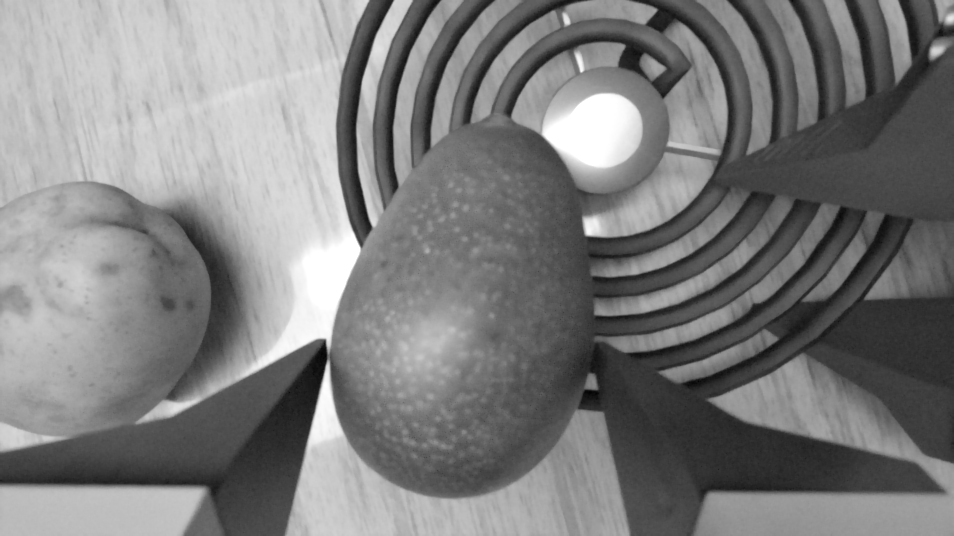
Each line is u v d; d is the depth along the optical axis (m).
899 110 0.103
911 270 0.193
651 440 0.093
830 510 0.069
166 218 0.184
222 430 0.086
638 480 0.099
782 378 0.195
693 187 0.199
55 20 0.219
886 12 0.195
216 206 0.213
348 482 0.207
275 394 0.100
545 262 0.112
